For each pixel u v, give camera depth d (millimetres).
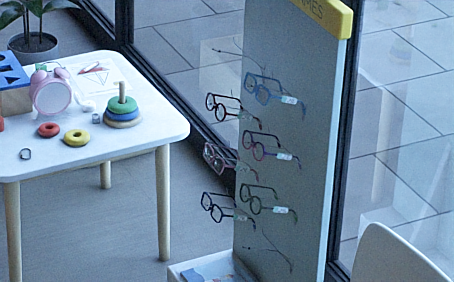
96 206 4003
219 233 3902
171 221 3948
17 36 4647
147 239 3860
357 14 3250
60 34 5034
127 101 3538
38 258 3757
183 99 4428
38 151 3399
